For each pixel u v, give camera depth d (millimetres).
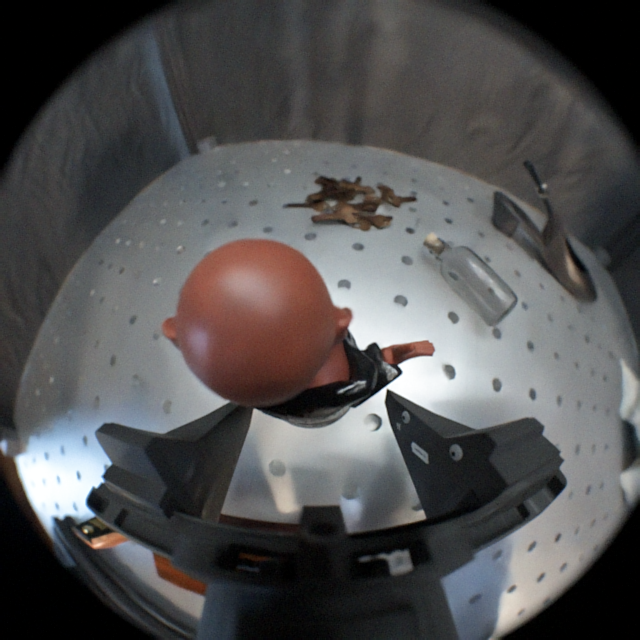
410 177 285
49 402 113
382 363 93
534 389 133
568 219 251
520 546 65
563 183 200
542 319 166
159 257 209
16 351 105
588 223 215
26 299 124
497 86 134
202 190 281
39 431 89
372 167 297
